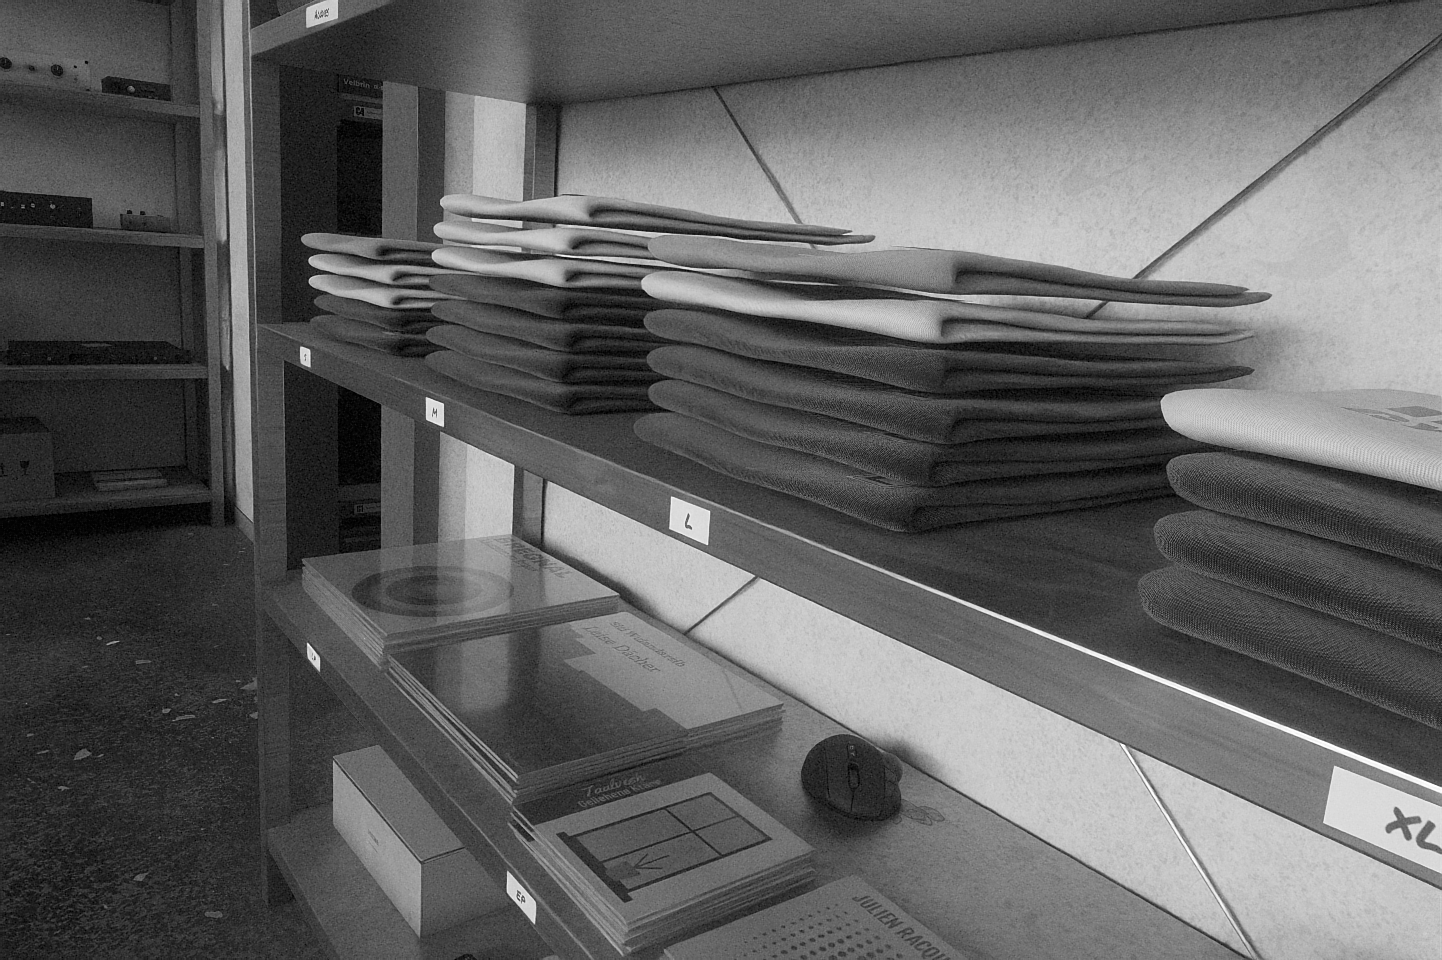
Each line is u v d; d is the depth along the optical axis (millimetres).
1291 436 376
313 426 2961
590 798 901
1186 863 841
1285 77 738
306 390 2928
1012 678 430
